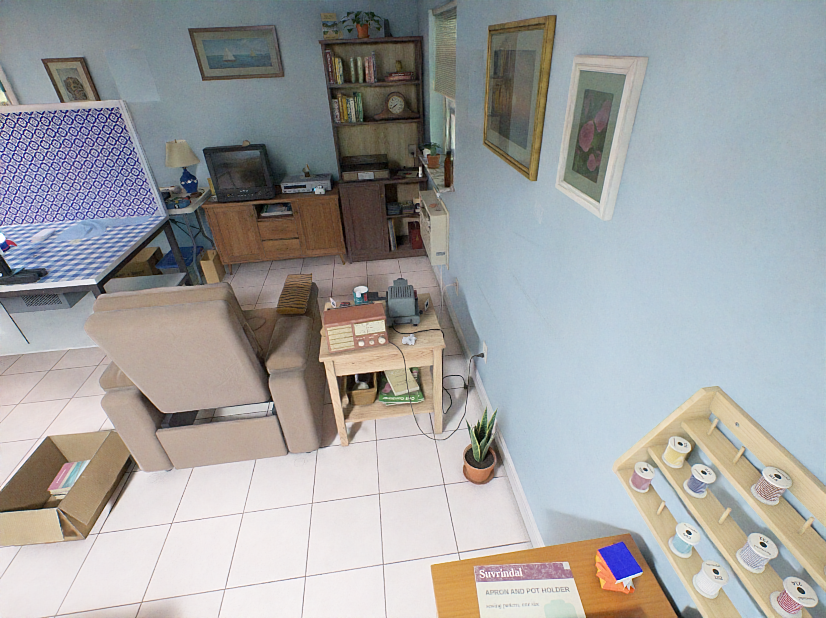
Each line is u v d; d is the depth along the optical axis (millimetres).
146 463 1925
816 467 531
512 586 859
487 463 1898
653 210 788
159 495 1947
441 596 850
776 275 558
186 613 1532
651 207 793
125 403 1727
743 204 597
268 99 3497
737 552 565
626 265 890
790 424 559
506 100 1472
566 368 1238
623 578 811
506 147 1523
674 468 681
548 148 1211
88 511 1751
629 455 731
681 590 817
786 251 541
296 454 2116
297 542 1737
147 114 3440
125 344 1483
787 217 536
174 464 1953
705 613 559
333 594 1567
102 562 1698
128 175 3018
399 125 3720
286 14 3206
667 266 765
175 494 1948
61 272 2384
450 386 2495
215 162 3290
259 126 3597
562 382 1276
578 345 1147
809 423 534
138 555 1716
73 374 2719
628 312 900
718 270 652
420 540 1726
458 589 860
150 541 1764
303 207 3575
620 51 839
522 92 1321
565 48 1056
